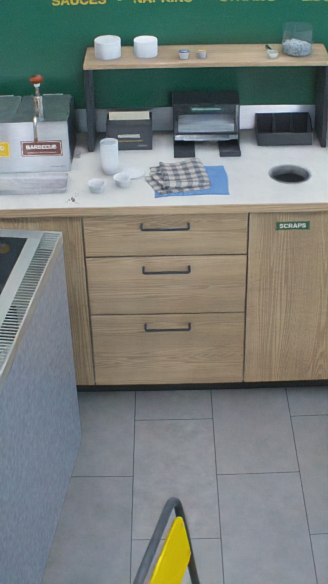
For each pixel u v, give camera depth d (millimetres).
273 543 2932
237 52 3365
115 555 2901
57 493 3010
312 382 3617
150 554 1888
